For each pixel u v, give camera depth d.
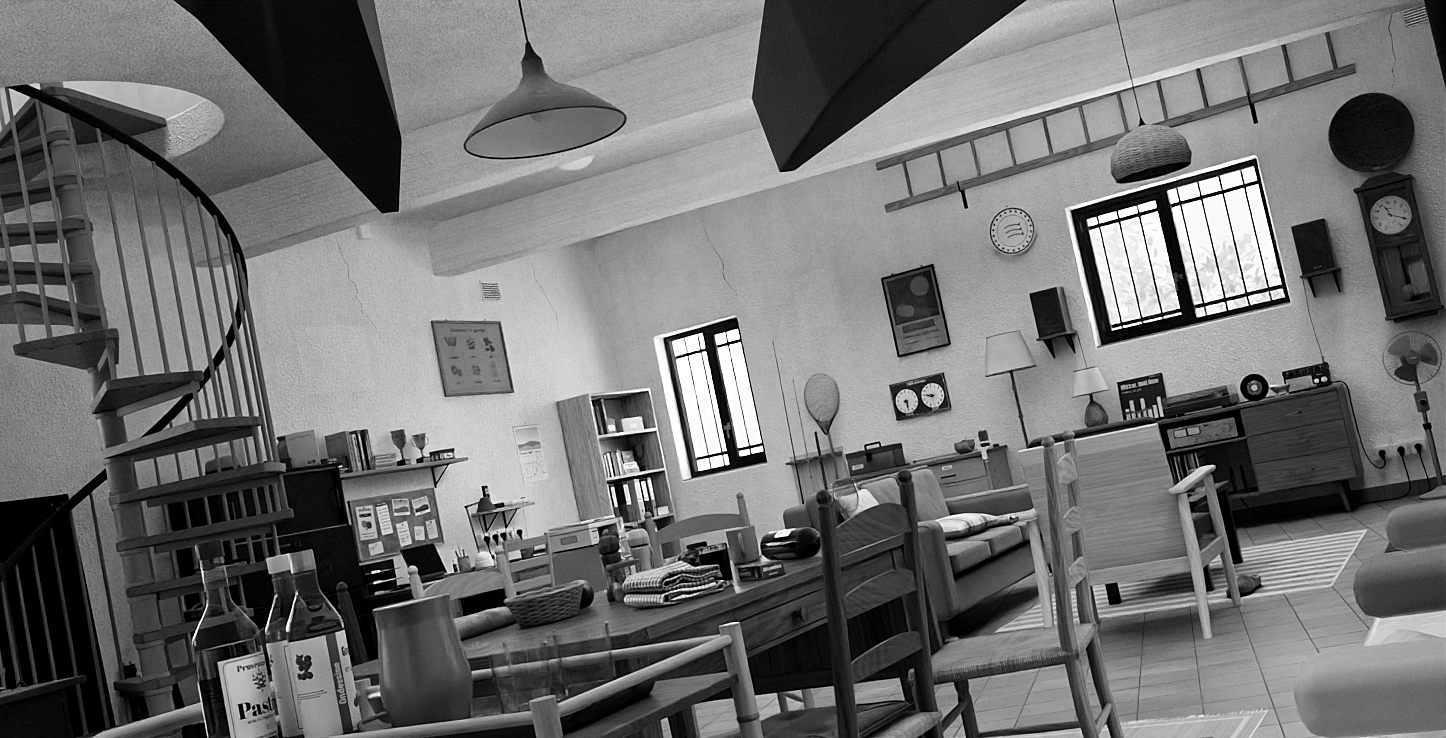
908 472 2.800
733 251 11.087
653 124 7.118
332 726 1.771
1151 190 9.638
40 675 6.647
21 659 6.588
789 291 10.859
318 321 8.823
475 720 1.485
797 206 10.797
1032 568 7.663
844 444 10.682
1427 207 8.681
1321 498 9.037
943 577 6.513
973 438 10.178
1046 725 3.544
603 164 9.198
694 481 11.346
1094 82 8.414
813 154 0.133
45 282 6.250
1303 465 8.661
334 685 1.780
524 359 10.581
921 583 2.793
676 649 1.829
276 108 6.737
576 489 10.736
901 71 0.117
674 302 11.372
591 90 7.226
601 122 3.526
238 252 6.556
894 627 3.669
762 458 11.203
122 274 5.880
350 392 8.932
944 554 6.557
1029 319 9.940
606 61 7.080
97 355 6.113
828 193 10.665
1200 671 4.829
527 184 9.305
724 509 11.220
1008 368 9.593
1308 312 9.040
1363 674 0.255
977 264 10.111
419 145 7.555
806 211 10.761
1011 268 9.989
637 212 9.376
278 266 8.631
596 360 11.411
